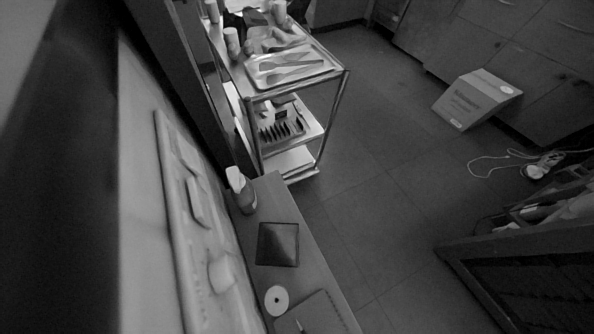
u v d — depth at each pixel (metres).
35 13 0.095
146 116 0.183
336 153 1.501
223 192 0.479
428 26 1.920
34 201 0.056
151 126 0.185
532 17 1.264
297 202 1.286
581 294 0.636
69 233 0.061
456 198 1.302
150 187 0.138
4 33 0.075
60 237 0.058
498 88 1.409
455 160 1.466
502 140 1.571
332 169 1.423
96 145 0.088
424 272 1.068
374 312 0.974
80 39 0.112
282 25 0.851
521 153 1.497
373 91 1.902
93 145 0.086
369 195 1.313
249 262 0.394
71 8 0.119
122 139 0.130
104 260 0.069
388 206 1.272
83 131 0.084
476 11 1.484
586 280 0.617
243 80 0.639
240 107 1.052
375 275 1.061
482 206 1.272
